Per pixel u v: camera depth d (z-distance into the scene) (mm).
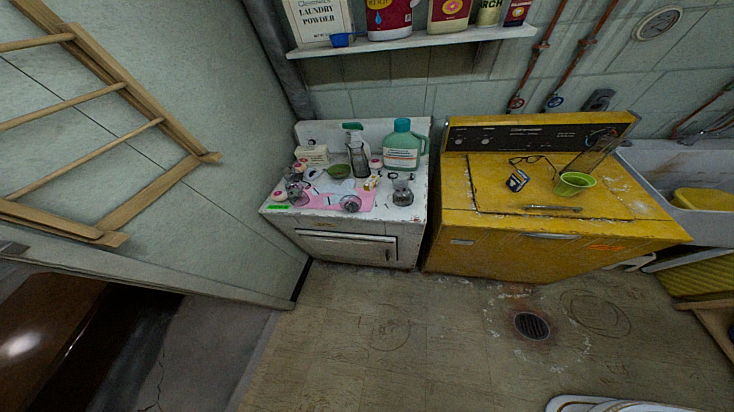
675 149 974
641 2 671
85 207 478
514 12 632
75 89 447
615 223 693
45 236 422
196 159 694
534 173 876
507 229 732
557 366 1088
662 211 704
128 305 1424
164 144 615
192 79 671
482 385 1069
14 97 381
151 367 1287
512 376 1080
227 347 1317
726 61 764
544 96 958
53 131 426
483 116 959
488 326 1242
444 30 696
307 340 1295
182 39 633
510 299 1327
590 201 748
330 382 1144
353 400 1084
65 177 446
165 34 590
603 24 727
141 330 1446
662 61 790
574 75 873
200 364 1269
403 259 1230
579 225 702
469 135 978
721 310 1115
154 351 1347
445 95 1020
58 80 425
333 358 1217
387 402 1065
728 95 852
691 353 1066
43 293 1261
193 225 721
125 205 533
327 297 1464
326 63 973
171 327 1439
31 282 1328
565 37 771
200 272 763
